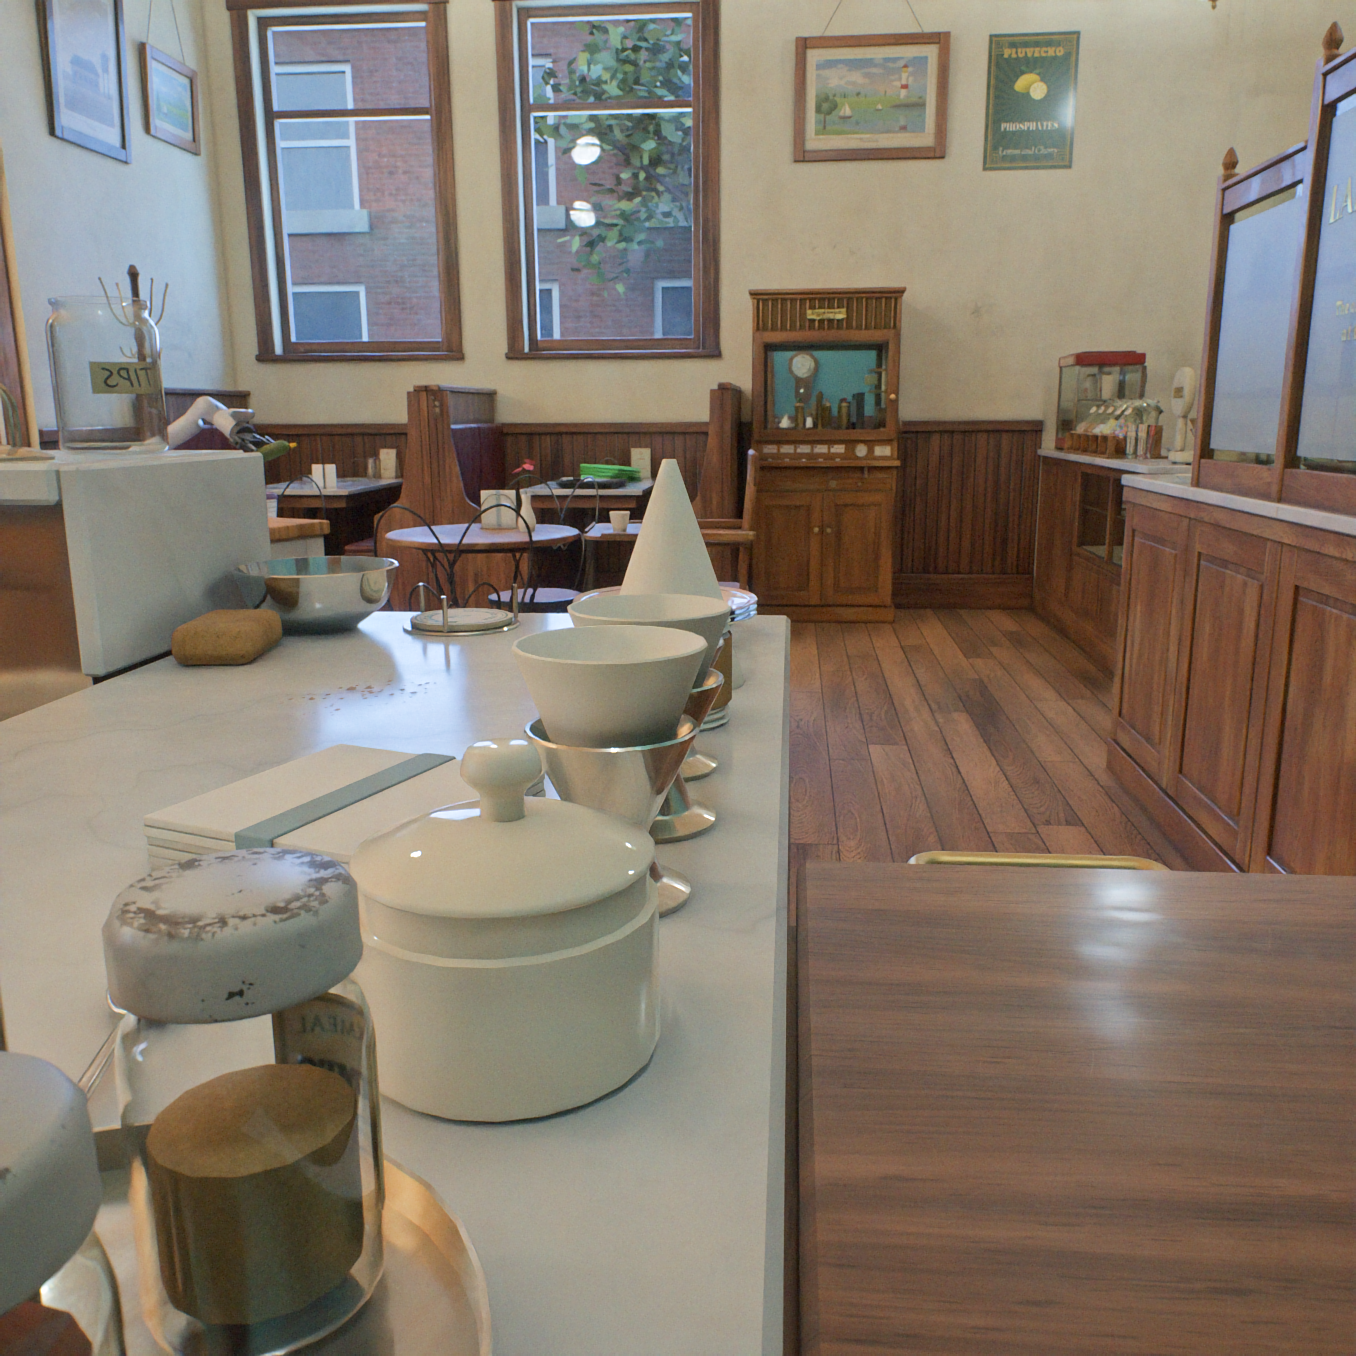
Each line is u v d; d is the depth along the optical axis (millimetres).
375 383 6839
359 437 6911
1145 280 6350
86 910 478
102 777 653
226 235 6735
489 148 6506
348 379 6848
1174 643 3137
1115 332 6419
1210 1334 257
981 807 3404
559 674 437
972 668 5236
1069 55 6148
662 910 466
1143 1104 342
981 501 6670
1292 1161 316
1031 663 5332
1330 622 2243
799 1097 353
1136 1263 278
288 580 1023
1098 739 4098
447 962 320
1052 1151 320
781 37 6256
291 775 565
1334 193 2289
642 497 6041
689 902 481
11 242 4953
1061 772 3728
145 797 618
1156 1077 355
